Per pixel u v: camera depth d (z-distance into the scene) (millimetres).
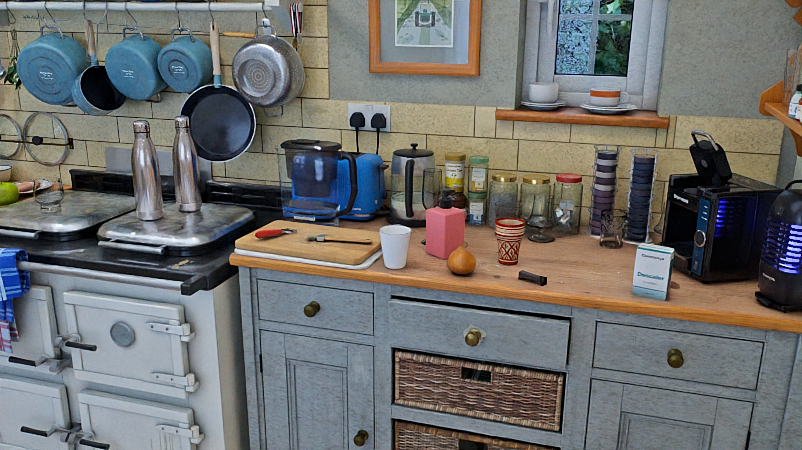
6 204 2499
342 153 2117
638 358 1711
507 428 1870
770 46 1962
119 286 2027
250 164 2542
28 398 2223
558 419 1838
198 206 2271
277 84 2250
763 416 1660
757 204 1720
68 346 2040
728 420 1688
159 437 2104
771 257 1607
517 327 1744
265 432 2117
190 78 2384
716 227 1712
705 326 1642
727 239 1729
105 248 2106
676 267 1852
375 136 2372
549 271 1846
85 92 2529
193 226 2123
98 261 2003
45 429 2239
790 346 1598
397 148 2361
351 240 1964
